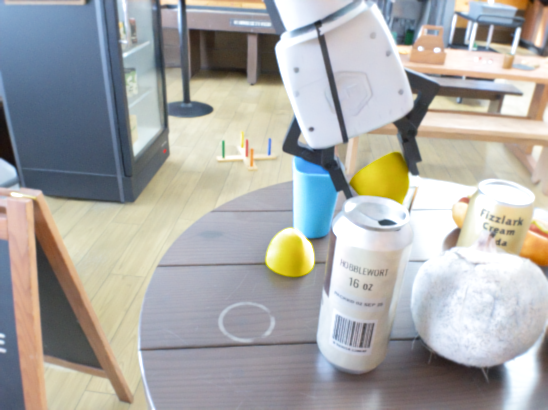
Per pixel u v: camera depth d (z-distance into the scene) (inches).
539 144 122.13
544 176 125.54
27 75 96.15
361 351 15.63
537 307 15.07
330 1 13.82
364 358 15.81
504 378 16.59
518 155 147.12
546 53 321.52
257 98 195.38
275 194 28.56
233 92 201.82
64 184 108.48
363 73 15.22
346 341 15.56
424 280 16.63
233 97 195.03
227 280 20.88
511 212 18.39
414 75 16.03
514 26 180.02
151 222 103.82
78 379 65.62
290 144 17.51
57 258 42.72
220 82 215.76
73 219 103.52
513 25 179.88
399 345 17.87
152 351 17.07
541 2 318.42
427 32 251.21
